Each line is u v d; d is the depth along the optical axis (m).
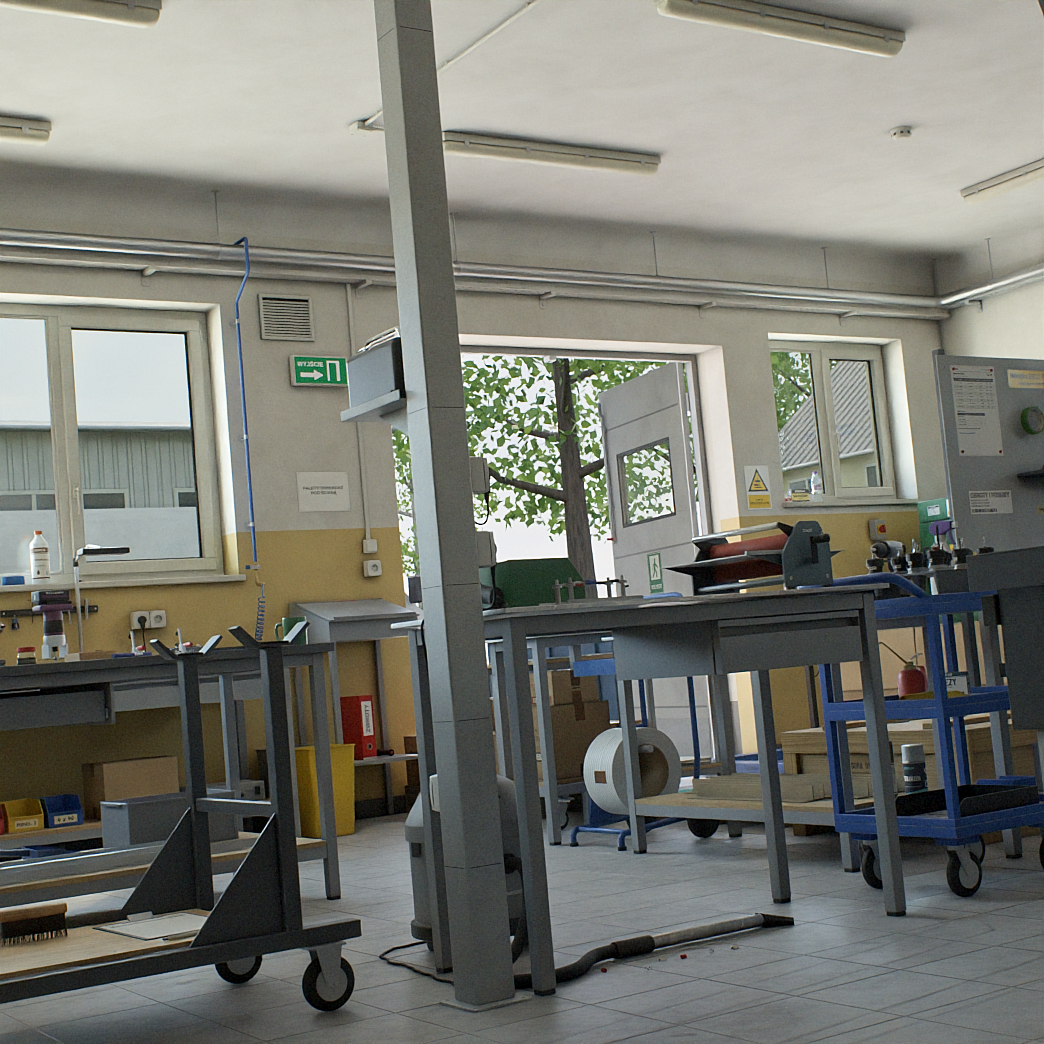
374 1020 3.447
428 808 3.941
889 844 4.153
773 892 4.530
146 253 7.883
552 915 4.653
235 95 6.833
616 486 11.224
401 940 4.447
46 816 6.955
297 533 8.338
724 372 10.059
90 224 7.928
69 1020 3.736
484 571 3.976
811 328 10.510
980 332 10.880
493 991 3.494
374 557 8.565
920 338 11.060
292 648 5.365
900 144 8.342
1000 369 5.296
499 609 3.586
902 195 9.327
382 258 8.570
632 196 8.866
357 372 3.865
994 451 5.231
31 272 7.739
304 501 8.378
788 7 6.403
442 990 3.706
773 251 10.326
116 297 7.956
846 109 7.710
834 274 10.682
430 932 4.092
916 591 4.328
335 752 7.543
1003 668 2.604
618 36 6.550
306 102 6.988
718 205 9.199
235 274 8.270
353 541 8.509
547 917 3.567
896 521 10.725
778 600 4.048
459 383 3.631
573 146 7.900
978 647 7.556
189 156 7.561
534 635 4.164
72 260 7.741
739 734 10.031
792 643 4.054
